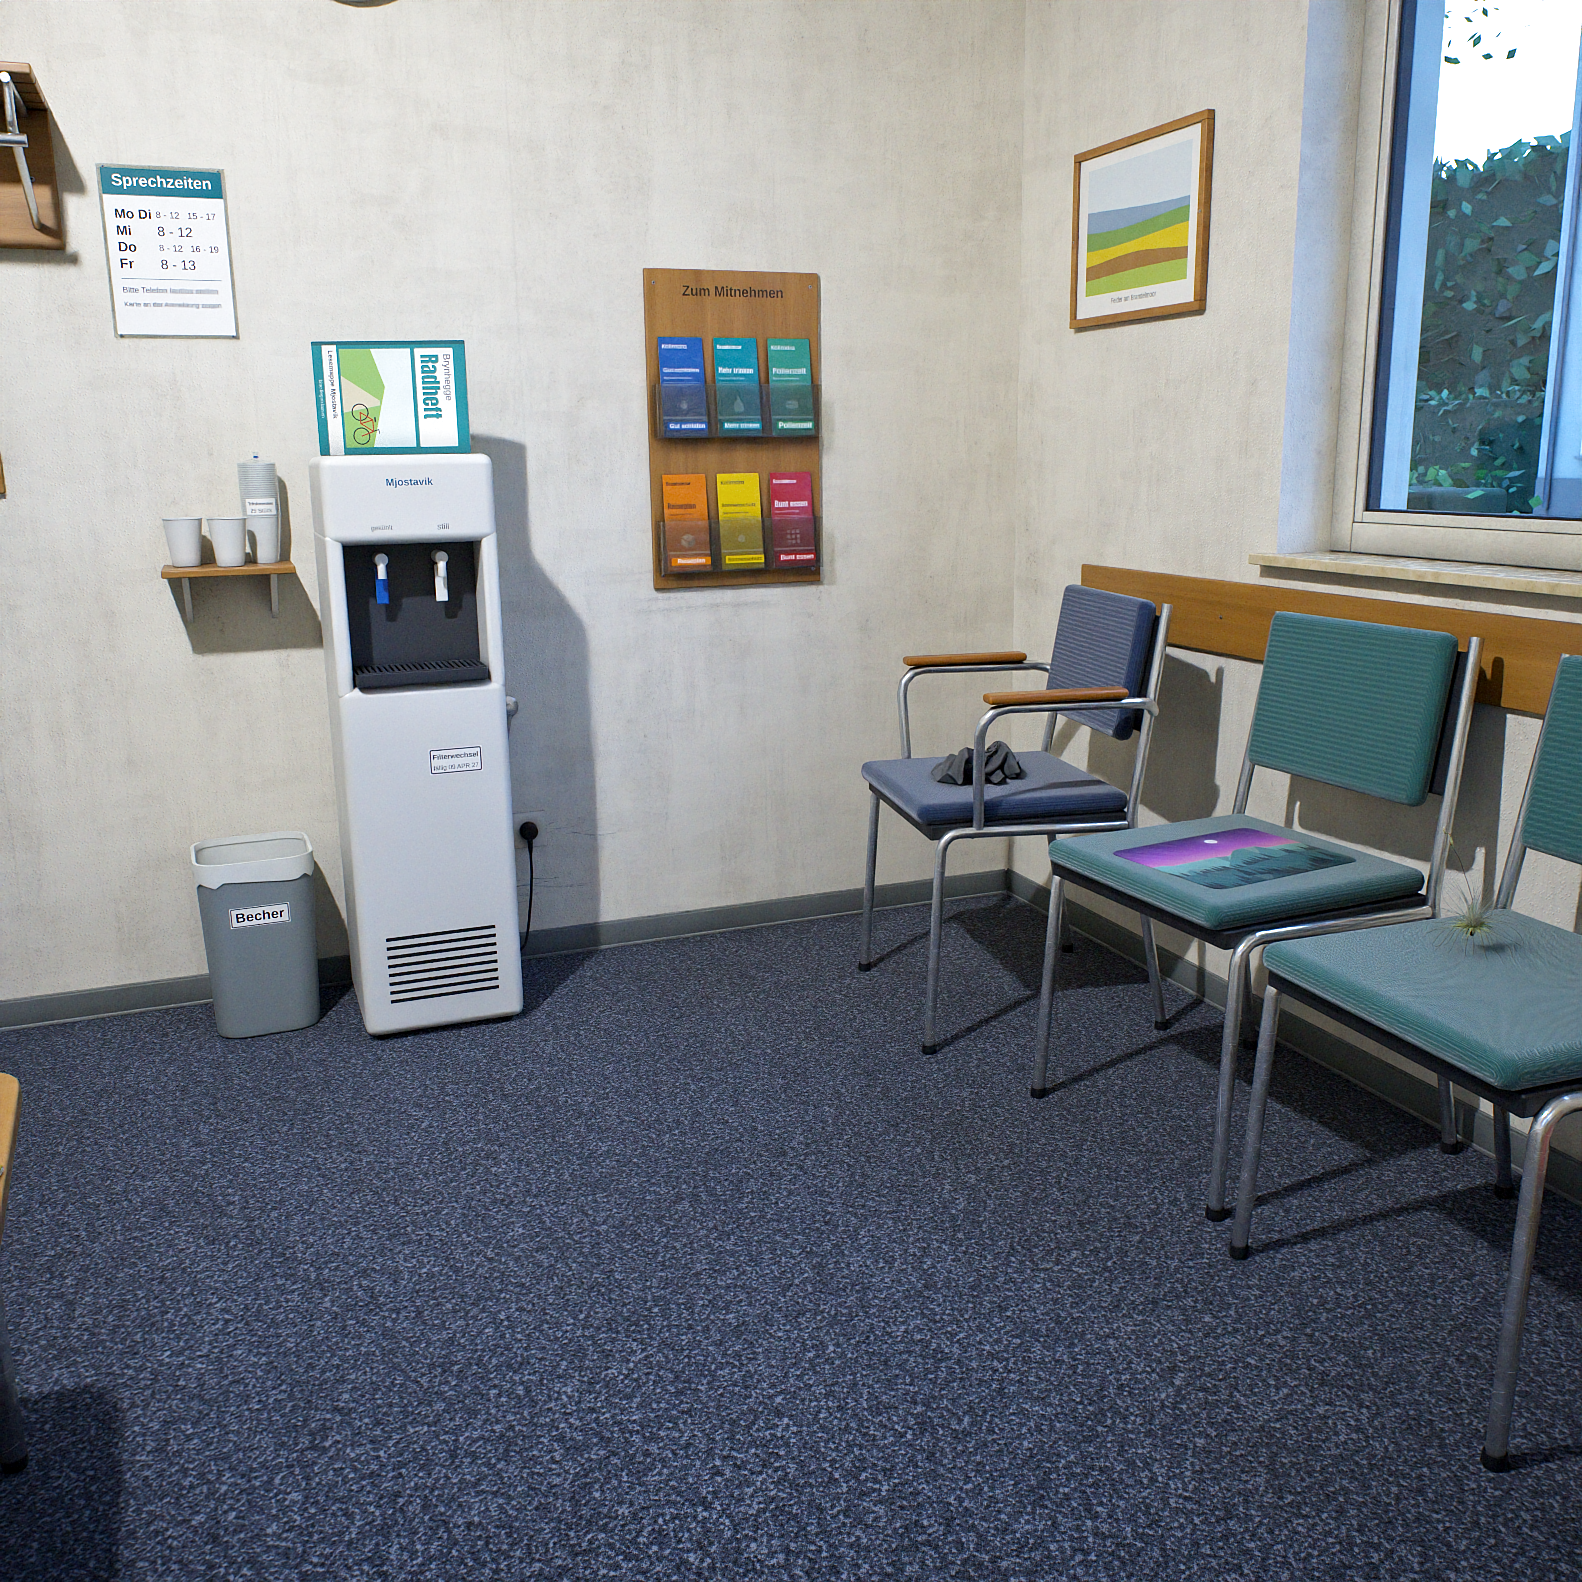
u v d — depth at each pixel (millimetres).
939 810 2672
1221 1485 1594
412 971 2818
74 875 2914
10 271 2665
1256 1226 2121
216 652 2926
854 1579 1469
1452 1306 1917
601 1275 2019
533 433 3067
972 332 3386
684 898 3410
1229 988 2078
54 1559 1510
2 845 2854
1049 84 3214
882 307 3293
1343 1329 1871
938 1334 1874
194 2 2684
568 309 3042
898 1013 2941
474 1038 2846
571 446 3102
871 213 3239
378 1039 2847
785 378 3217
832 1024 2890
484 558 2716
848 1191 2239
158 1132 2467
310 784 3046
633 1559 1500
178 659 2903
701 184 3090
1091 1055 2725
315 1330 1901
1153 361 2958
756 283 3162
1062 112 3177
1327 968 1811
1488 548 2369
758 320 3181
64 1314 1944
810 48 3116
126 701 2884
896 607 3458
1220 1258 2039
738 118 3090
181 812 2964
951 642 3531
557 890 3292
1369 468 2611
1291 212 2549
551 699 3198
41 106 2595
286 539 2932
